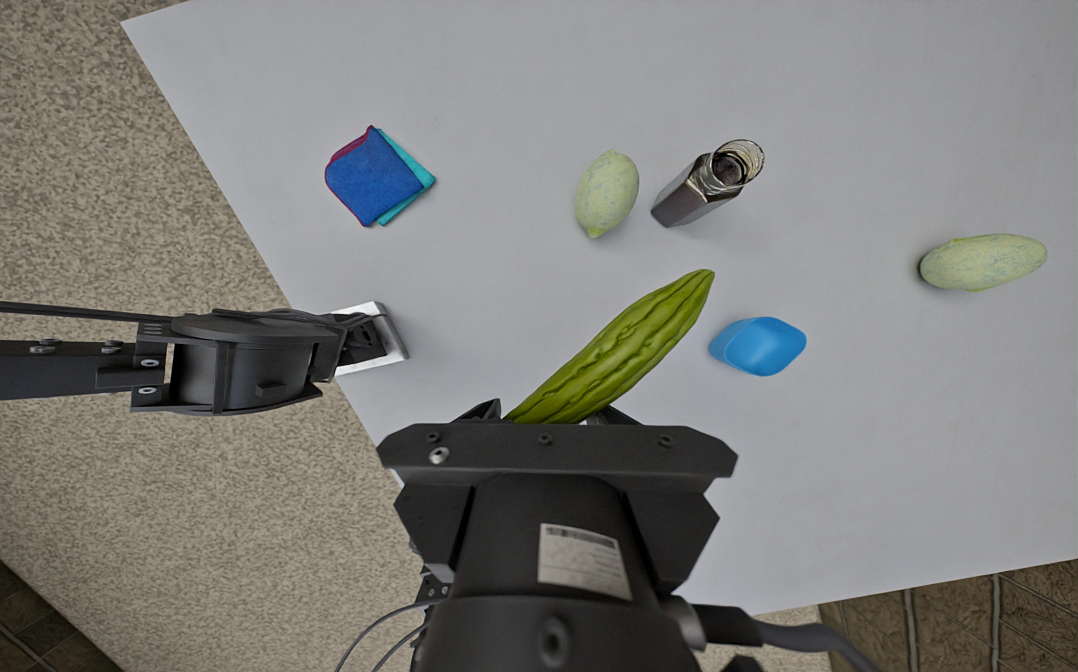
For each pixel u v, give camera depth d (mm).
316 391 217
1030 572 696
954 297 339
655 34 275
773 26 274
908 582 449
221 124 291
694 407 372
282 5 267
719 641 57
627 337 101
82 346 129
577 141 297
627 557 59
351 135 294
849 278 333
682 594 452
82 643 1573
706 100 288
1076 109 292
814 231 320
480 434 78
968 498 410
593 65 281
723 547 429
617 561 56
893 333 349
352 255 323
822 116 292
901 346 354
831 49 279
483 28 273
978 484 405
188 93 284
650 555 64
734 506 411
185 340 140
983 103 291
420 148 297
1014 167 305
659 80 284
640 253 324
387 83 283
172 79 281
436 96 286
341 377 359
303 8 268
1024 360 359
